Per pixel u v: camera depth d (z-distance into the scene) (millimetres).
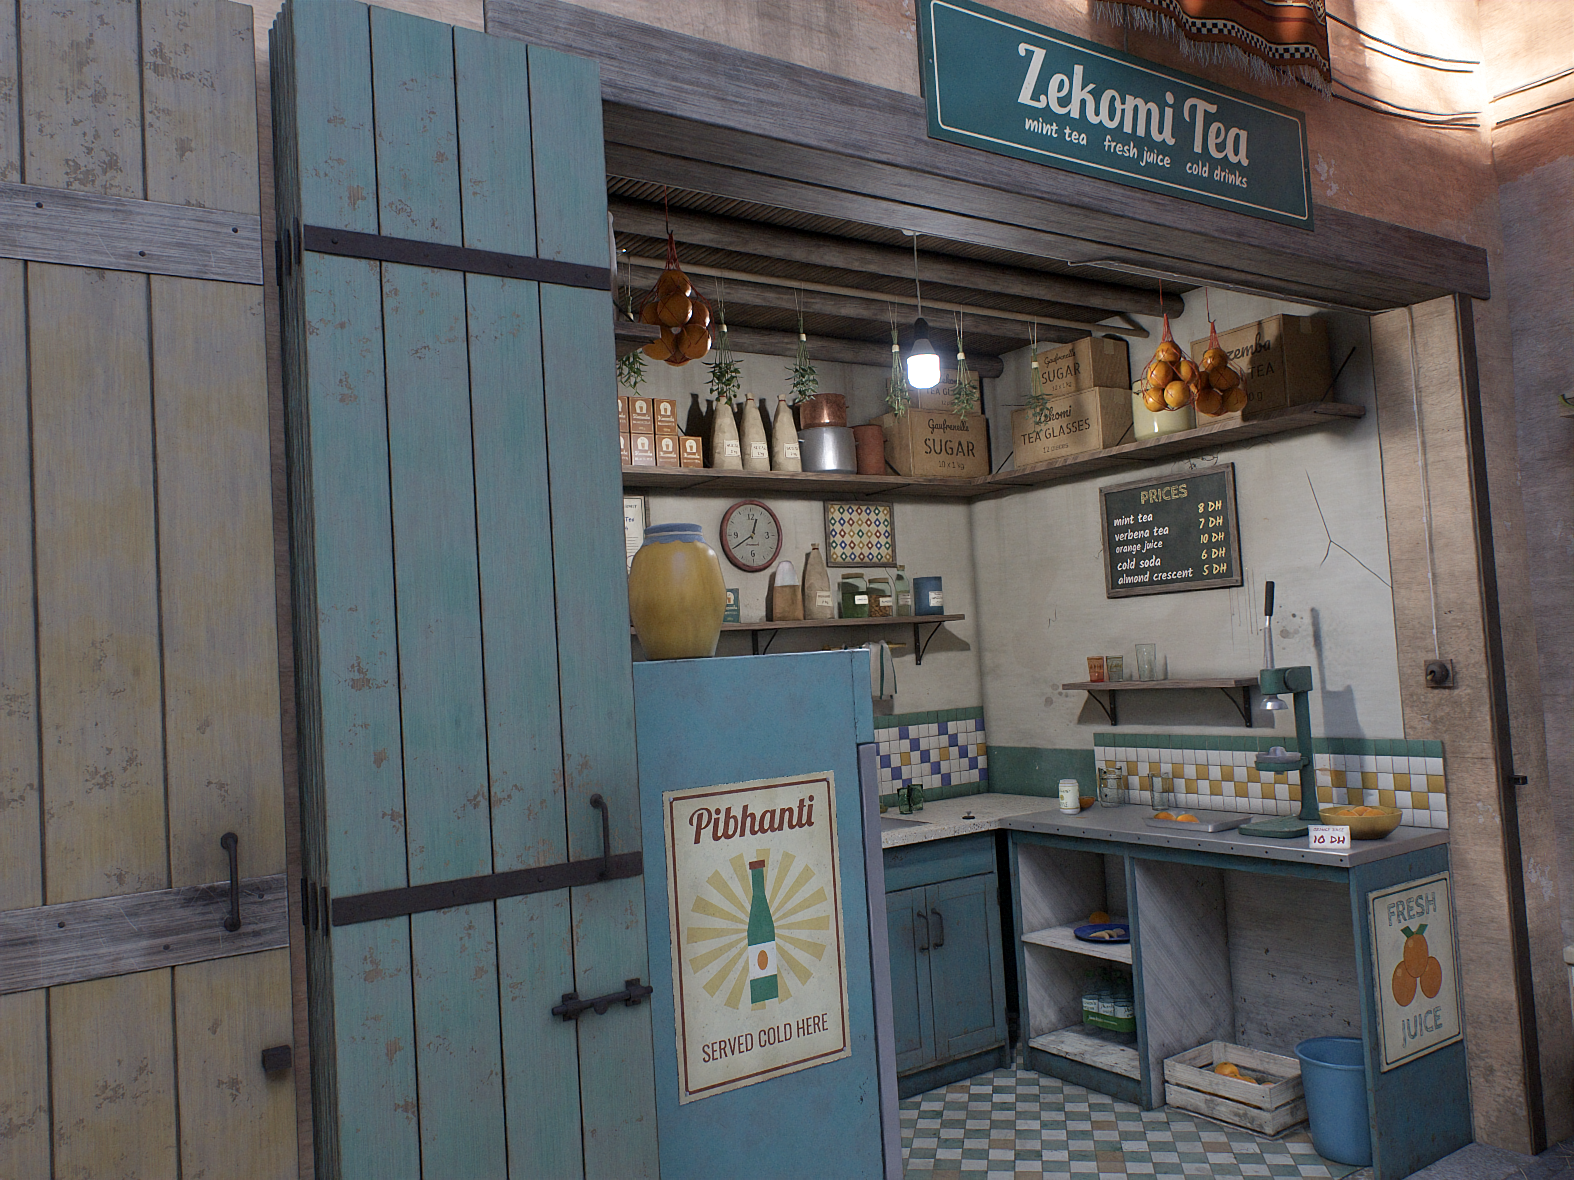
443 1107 1562
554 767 1681
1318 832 3309
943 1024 4069
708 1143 2083
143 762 1468
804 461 4422
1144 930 3833
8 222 1432
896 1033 3965
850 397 4760
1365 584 3661
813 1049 2212
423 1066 1551
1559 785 3514
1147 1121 3707
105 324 1481
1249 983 3994
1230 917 4047
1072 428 4299
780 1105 2167
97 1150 1413
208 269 1546
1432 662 3489
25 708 1407
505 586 1661
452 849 1593
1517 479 3563
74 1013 1411
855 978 2278
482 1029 1598
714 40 2096
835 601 4647
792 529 4561
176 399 1517
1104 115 2628
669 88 2027
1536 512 3542
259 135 1672
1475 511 3397
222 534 1534
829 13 2240
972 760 4963
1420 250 3319
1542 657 3540
